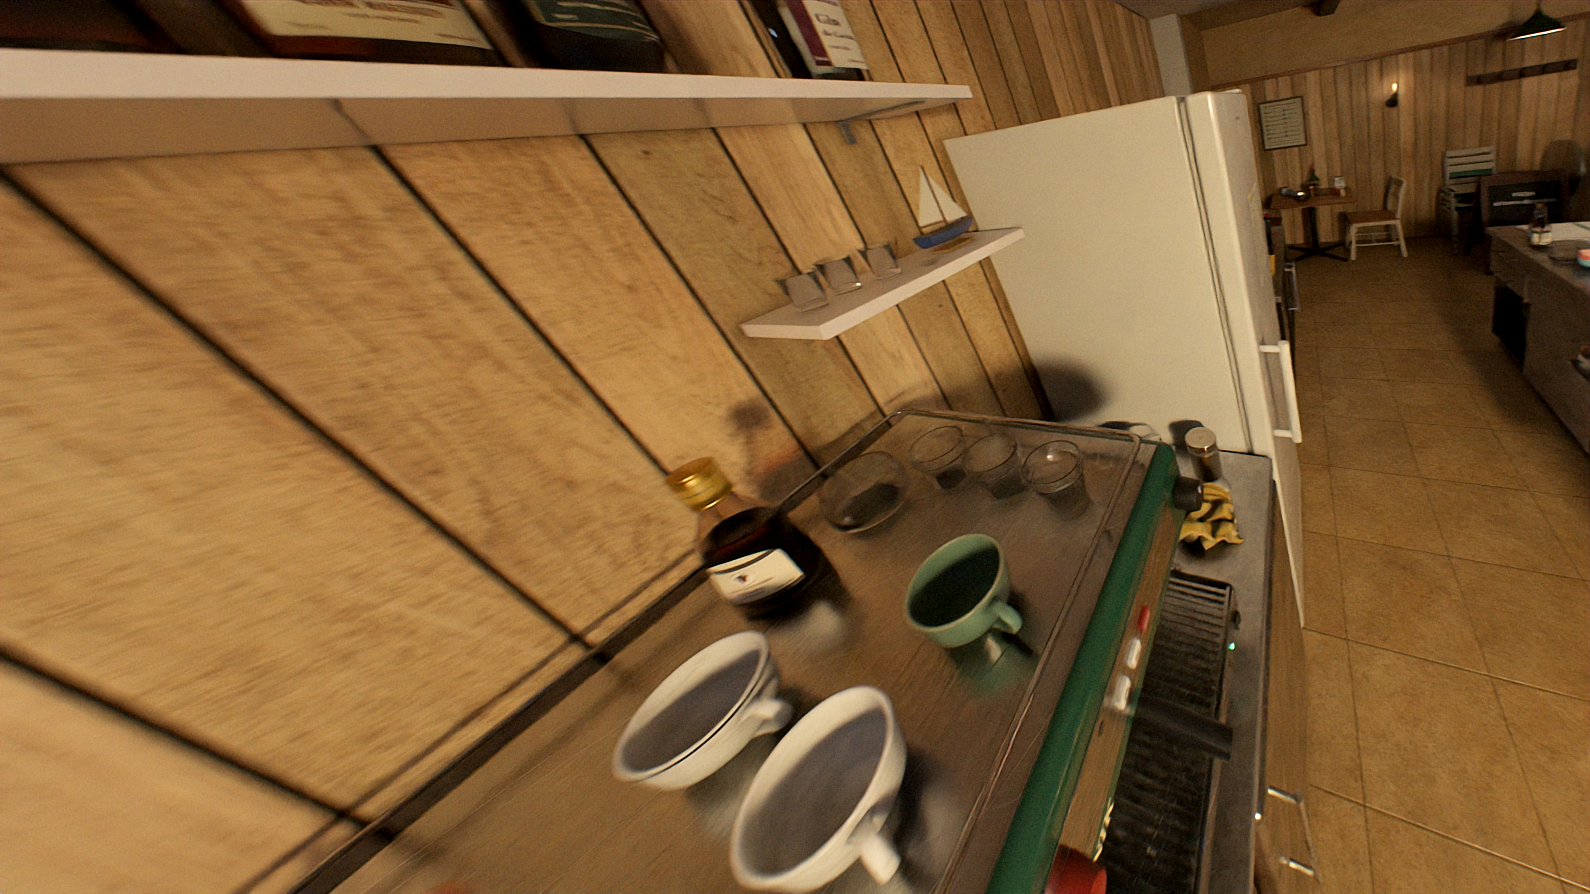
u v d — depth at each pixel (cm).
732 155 60.0
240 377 31.3
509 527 40.9
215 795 29.4
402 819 35.0
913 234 86.2
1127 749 52.4
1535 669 112.4
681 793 31.0
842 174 74.0
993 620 36.6
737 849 24.3
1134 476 52.0
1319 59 388.9
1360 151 410.2
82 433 27.2
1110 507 45.0
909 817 28.0
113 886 26.8
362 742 33.9
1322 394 228.4
